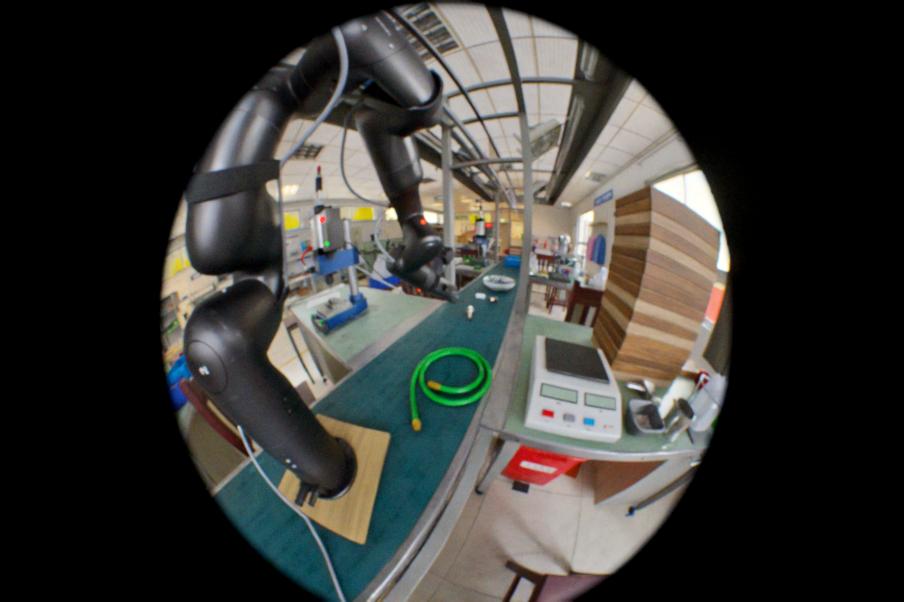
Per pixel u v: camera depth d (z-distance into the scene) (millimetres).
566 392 268
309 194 2832
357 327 676
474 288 1112
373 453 228
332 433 245
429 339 588
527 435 261
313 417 158
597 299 631
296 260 3417
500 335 594
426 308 831
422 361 465
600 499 288
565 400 259
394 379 418
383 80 56
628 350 278
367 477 186
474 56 397
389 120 120
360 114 112
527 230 651
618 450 158
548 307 2593
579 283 646
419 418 317
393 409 334
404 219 361
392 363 475
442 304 872
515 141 1818
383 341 578
